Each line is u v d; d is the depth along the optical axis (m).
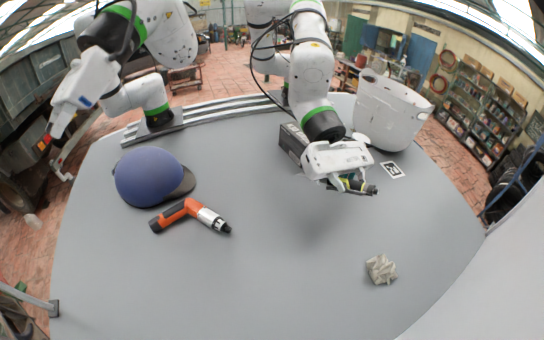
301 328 0.396
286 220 0.563
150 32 0.194
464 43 1.603
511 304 0.095
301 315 0.414
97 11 0.110
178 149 0.757
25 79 0.591
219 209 0.583
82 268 0.448
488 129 2.143
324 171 0.388
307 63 0.314
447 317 0.255
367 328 0.384
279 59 0.788
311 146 0.392
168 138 0.810
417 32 2.695
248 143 0.771
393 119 0.605
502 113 1.479
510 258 0.185
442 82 2.909
